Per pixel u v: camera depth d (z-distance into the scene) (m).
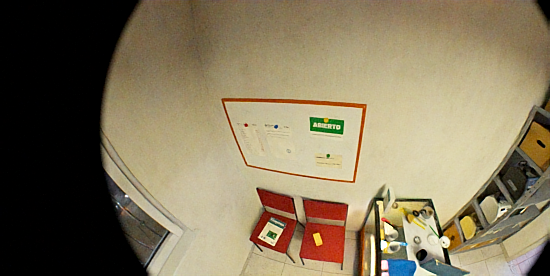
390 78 0.685
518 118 0.641
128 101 0.313
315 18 0.574
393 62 0.641
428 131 0.810
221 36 0.633
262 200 1.361
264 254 1.351
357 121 0.823
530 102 0.560
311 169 1.083
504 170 0.898
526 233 0.825
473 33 0.483
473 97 0.652
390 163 0.976
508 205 0.790
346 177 1.083
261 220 1.349
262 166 1.155
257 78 0.761
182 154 0.664
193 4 0.510
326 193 1.252
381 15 0.535
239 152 1.126
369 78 0.700
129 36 0.239
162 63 0.461
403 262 0.694
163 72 0.481
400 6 0.499
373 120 0.820
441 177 1.004
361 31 0.586
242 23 0.595
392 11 0.517
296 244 1.520
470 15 0.442
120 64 0.238
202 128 0.825
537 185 0.475
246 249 1.245
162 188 0.502
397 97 0.731
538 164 0.504
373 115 0.804
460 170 0.947
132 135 0.347
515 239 0.949
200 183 0.800
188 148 0.711
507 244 1.038
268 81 0.765
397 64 0.643
